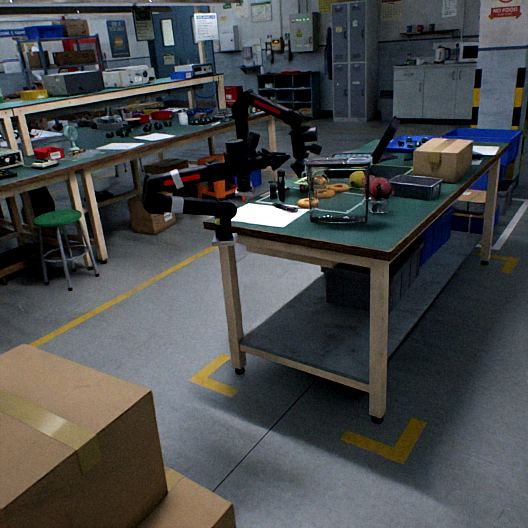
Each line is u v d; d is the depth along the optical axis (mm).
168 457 1975
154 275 3542
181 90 5255
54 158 3610
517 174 4682
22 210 4609
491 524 1611
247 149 2358
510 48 4132
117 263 3789
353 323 2403
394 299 2494
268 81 9849
